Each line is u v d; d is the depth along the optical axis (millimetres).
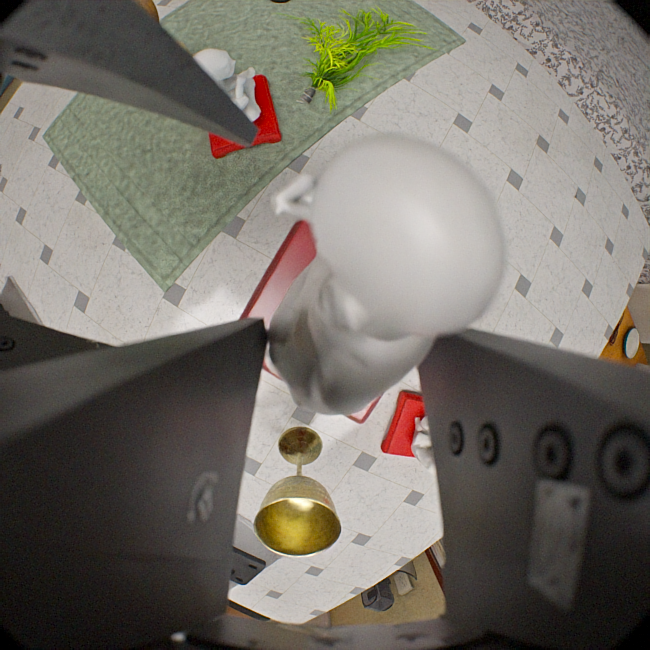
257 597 376
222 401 60
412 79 292
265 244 312
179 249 305
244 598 376
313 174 305
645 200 419
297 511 247
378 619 921
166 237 302
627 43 307
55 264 301
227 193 300
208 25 264
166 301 315
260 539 201
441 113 300
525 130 304
